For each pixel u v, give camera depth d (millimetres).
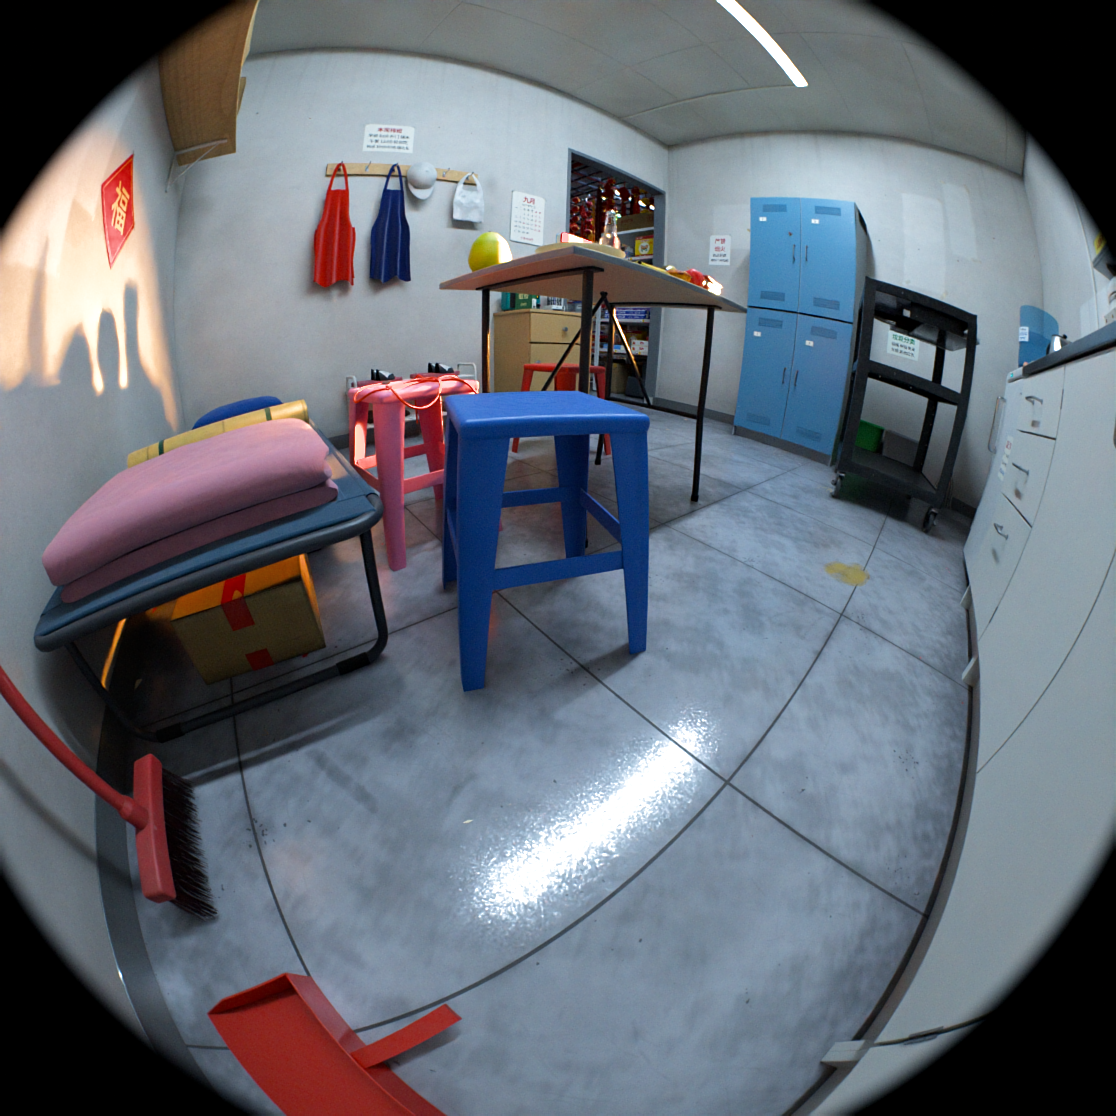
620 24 648
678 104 1458
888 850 304
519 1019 198
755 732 539
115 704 329
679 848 387
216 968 140
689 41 695
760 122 1391
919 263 1254
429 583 886
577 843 402
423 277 1810
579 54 996
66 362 276
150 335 781
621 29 696
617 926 302
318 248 1327
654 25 609
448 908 315
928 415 1441
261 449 439
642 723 570
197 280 1039
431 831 404
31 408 185
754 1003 181
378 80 889
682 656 700
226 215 949
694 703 601
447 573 884
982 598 581
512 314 2047
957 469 1586
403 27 553
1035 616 280
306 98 748
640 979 239
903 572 973
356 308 1674
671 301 1119
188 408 1308
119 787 278
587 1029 186
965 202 665
